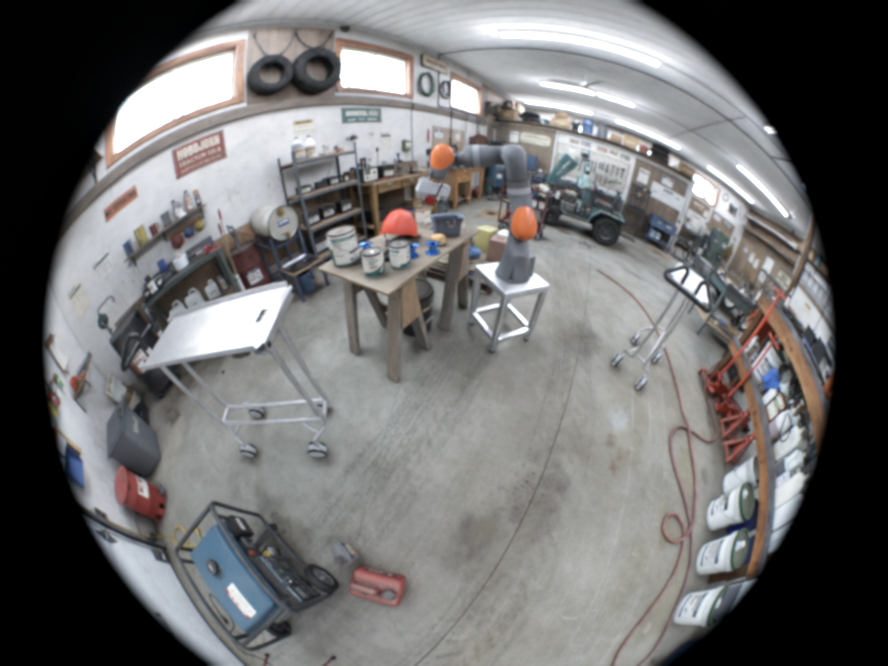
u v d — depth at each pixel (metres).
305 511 0.926
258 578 0.360
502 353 1.741
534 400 1.453
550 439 1.257
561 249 3.281
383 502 1.015
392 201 3.779
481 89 3.800
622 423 1.284
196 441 1.053
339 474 1.101
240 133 1.223
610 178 4.488
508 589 0.682
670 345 1.825
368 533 0.892
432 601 0.654
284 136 1.681
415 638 0.490
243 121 1.151
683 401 1.336
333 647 0.373
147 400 1.147
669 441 1.114
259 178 1.757
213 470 0.951
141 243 0.803
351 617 0.543
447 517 0.972
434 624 0.557
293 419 1.036
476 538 0.891
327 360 1.665
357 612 0.572
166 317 1.366
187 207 1.145
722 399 1.166
